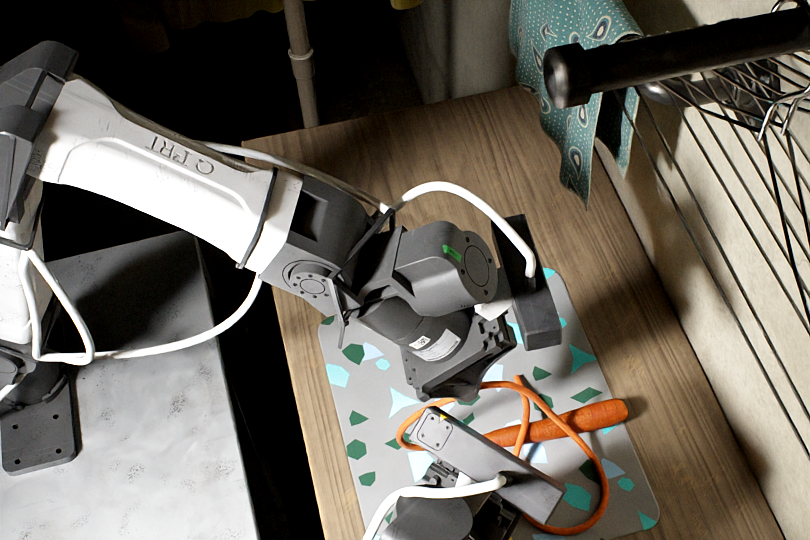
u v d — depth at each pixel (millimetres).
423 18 2237
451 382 899
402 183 1251
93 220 2298
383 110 2472
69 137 679
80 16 2703
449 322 840
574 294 1149
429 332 828
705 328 1063
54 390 1029
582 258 1178
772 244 876
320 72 2555
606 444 1040
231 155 2401
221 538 954
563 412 1062
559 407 1066
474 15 1762
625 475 1020
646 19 1034
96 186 719
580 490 1012
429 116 1316
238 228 731
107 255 1150
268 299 2160
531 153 1274
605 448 1037
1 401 1033
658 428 1050
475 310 866
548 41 999
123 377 1057
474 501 791
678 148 1028
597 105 924
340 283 755
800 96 492
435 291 762
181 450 1007
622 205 1231
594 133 942
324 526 999
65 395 1035
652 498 1005
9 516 972
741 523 989
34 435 1010
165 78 2558
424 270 755
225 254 2232
